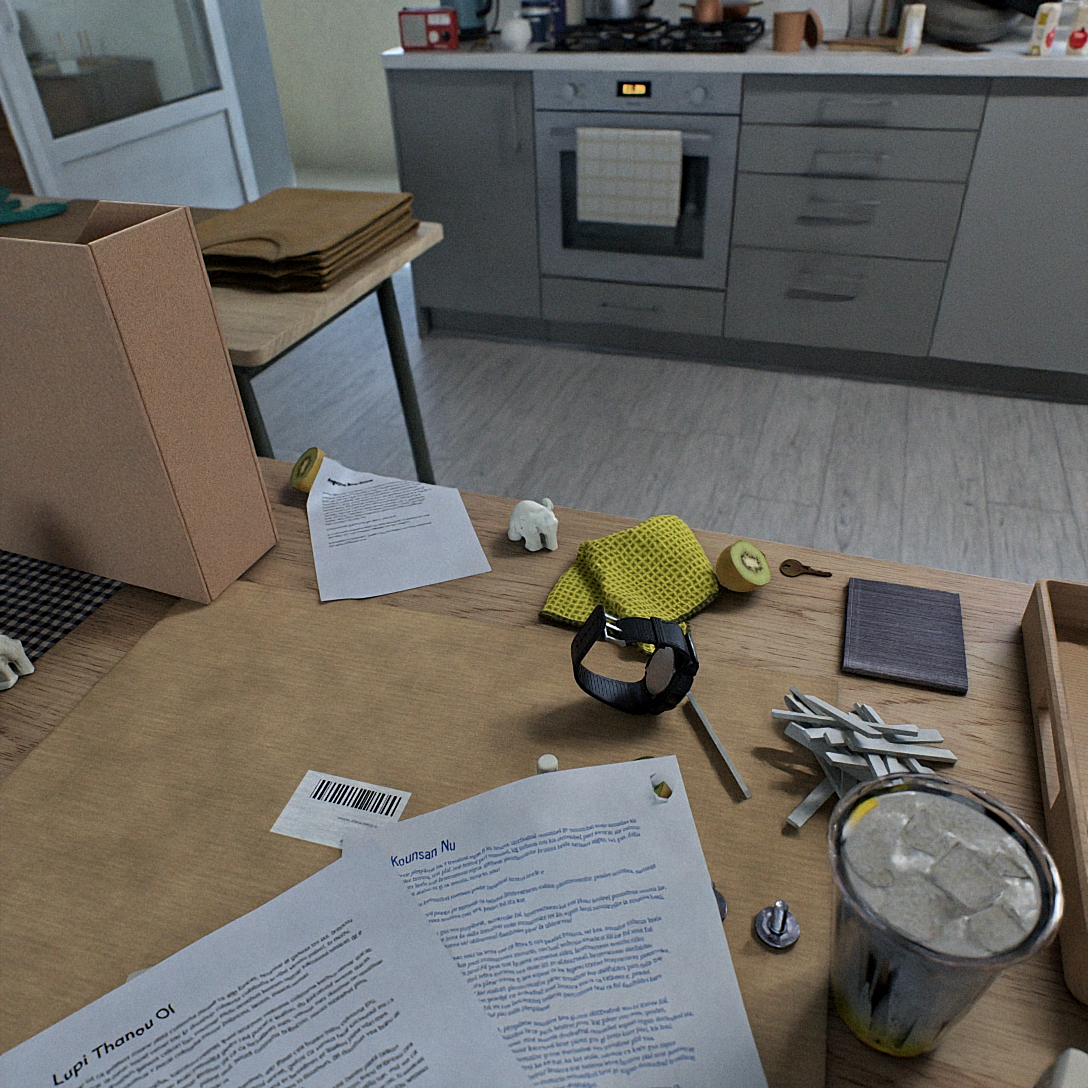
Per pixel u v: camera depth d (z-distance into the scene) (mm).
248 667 676
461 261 2899
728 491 2241
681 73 2366
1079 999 451
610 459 2392
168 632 713
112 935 499
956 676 637
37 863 540
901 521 2106
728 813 552
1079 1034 441
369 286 1403
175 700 650
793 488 2241
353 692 650
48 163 2774
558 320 2969
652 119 2456
